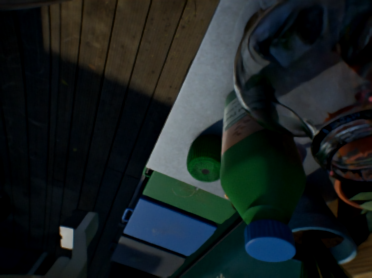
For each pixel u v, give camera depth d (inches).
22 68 53.88
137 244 48.51
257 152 8.97
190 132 17.97
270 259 7.77
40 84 55.62
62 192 82.02
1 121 65.06
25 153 71.99
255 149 9.16
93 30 45.93
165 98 52.65
